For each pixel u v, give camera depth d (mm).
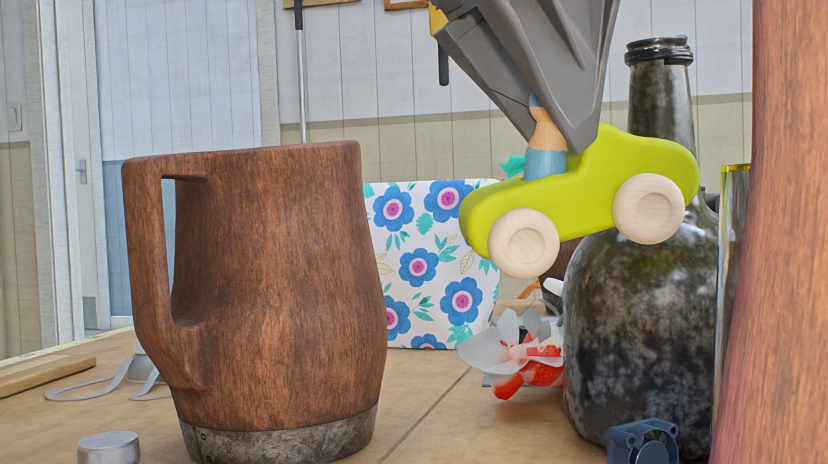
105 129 4834
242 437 412
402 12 2784
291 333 405
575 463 415
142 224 384
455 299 733
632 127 440
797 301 91
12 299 3314
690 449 399
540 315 911
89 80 4834
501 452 437
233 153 411
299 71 2836
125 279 4852
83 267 4932
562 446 443
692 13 2521
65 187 3305
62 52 3301
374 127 2835
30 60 3213
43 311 3261
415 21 2773
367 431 451
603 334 414
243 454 415
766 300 98
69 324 3318
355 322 426
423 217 746
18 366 666
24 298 3297
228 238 412
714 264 399
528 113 386
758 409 97
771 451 93
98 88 4833
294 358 406
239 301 408
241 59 4558
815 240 88
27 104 3241
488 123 2721
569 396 443
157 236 384
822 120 88
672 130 428
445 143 2766
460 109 2745
